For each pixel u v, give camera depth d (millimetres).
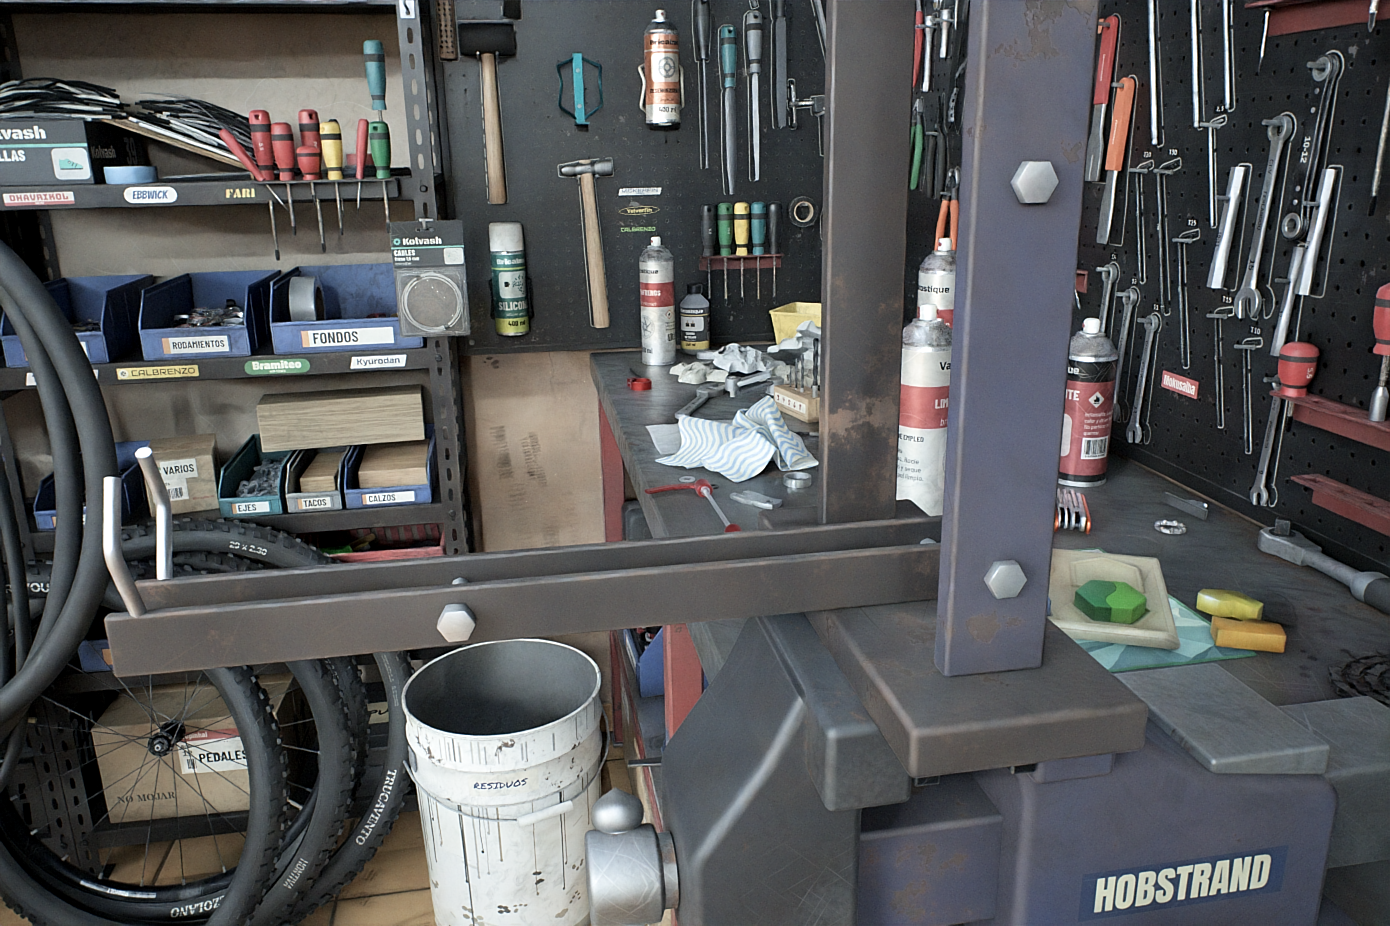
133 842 1905
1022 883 465
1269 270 1059
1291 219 1004
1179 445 1224
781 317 2025
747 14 1962
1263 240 1051
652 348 1960
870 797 405
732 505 1199
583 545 452
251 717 1568
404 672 1796
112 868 1937
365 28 1878
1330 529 1002
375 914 1813
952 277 1352
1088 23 326
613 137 1995
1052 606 895
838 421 517
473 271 2018
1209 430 1168
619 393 1751
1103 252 1354
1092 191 1370
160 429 2009
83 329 1827
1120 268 1318
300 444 1902
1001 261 343
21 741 1544
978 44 324
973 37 327
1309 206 989
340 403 1899
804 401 1544
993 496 367
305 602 401
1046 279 348
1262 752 480
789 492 1240
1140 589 913
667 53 1895
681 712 1284
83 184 1600
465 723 1879
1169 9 1189
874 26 467
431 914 1810
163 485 422
